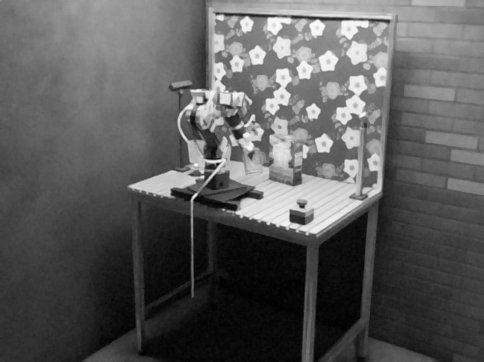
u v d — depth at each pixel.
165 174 2.788
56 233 2.549
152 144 2.951
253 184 2.662
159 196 2.524
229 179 2.460
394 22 2.400
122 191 2.834
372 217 2.626
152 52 2.841
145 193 2.568
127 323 3.025
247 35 2.812
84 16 2.476
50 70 2.383
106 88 2.642
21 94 2.292
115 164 2.766
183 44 3.015
